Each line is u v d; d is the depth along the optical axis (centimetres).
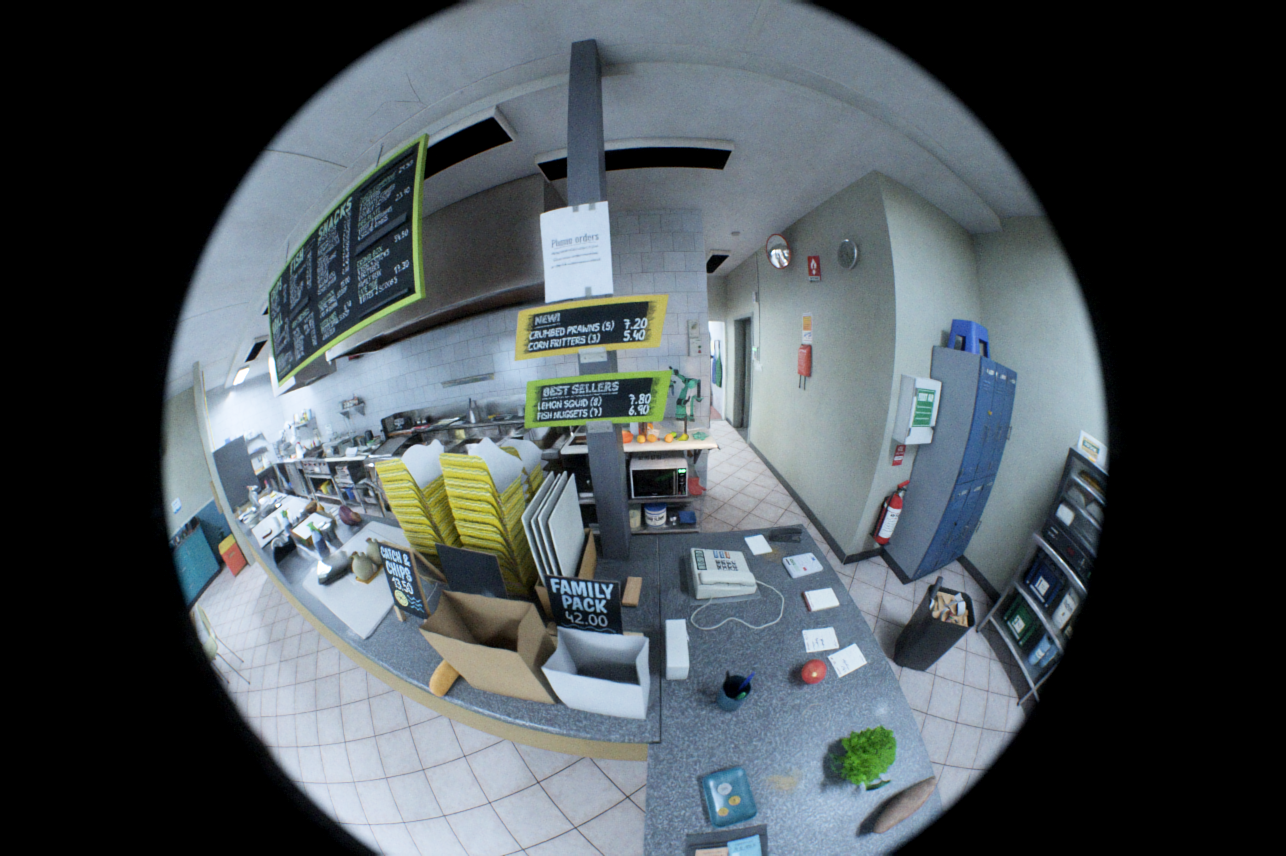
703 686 55.8
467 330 253.7
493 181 121.1
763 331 340.0
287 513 112.7
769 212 188.6
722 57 33.7
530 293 231.8
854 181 97.7
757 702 48.2
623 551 105.4
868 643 52.9
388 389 280.6
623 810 53.8
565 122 78.9
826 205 141.3
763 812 19.8
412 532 77.2
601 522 100.8
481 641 61.7
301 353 89.3
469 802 42.5
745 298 388.0
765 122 71.2
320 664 74.7
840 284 162.0
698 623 75.8
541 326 75.5
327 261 67.2
